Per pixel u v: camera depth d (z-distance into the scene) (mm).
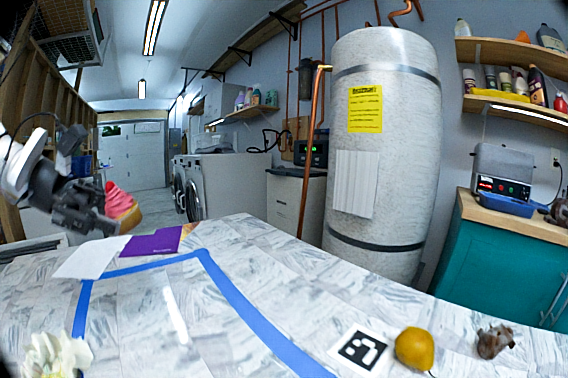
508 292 244
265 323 291
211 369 183
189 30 1622
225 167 1407
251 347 237
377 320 289
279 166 1639
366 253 656
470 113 637
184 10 1196
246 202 1606
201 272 420
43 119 615
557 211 162
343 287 396
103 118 3182
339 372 193
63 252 313
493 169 423
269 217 1227
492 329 144
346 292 378
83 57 809
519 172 340
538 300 155
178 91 4004
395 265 632
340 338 258
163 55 2078
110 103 3209
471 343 171
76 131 124
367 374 182
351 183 629
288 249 571
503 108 395
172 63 2441
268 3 1339
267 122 1841
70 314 151
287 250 564
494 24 311
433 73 474
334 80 668
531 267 197
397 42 445
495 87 448
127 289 296
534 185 413
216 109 2011
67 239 600
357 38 511
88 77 1668
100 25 706
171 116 4662
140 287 316
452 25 517
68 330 117
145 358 162
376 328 270
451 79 659
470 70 517
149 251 469
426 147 529
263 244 596
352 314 312
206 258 485
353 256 689
